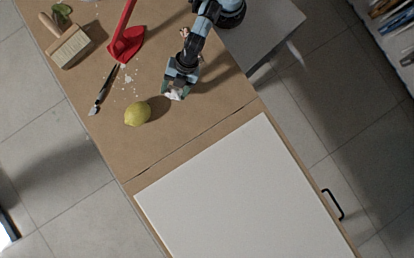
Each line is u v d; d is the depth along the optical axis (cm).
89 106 99.9
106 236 175.0
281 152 98.8
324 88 181.2
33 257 174.0
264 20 121.7
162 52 101.2
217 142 99.0
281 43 149.2
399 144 178.7
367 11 174.7
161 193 97.9
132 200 97.7
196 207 97.5
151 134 99.2
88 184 177.2
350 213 175.8
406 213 175.7
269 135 99.2
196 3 75.1
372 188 176.9
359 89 181.2
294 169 98.4
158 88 100.3
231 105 99.9
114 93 100.2
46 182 177.3
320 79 181.6
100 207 176.3
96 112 99.8
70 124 179.7
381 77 181.7
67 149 178.7
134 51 100.3
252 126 99.4
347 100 180.7
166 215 97.4
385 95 180.9
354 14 184.6
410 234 174.7
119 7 102.3
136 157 98.7
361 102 180.6
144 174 98.3
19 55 182.8
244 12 117.3
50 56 96.9
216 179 98.2
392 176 177.4
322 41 183.3
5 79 181.8
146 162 98.6
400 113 180.1
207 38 101.5
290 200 97.7
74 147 178.7
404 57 170.9
